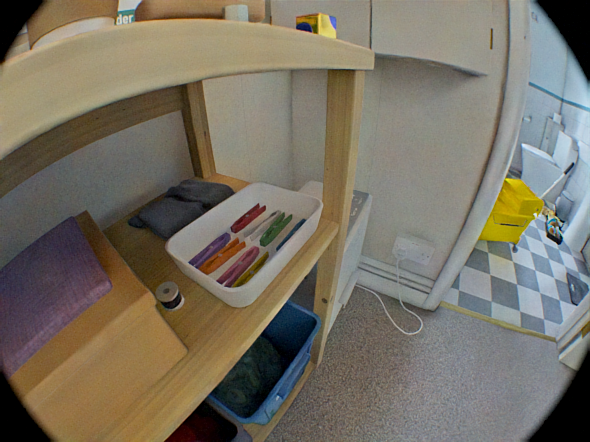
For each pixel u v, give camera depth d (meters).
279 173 0.880
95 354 0.103
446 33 0.342
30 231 0.247
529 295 0.847
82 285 0.121
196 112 0.427
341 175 0.318
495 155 0.501
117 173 0.382
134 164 0.409
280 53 0.112
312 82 0.719
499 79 0.406
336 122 0.282
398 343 0.800
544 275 0.923
